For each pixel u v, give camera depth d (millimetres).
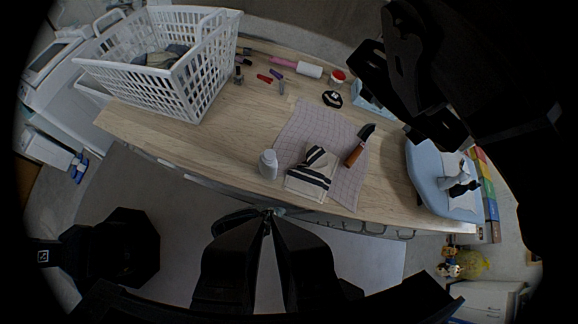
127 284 197
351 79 631
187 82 274
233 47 443
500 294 454
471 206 420
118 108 357
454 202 401
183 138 380
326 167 418
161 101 312
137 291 204
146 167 341
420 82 77
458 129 104
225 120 433
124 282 196
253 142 424
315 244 67
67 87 376
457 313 722
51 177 604
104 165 300
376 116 599
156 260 251
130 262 196
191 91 304
